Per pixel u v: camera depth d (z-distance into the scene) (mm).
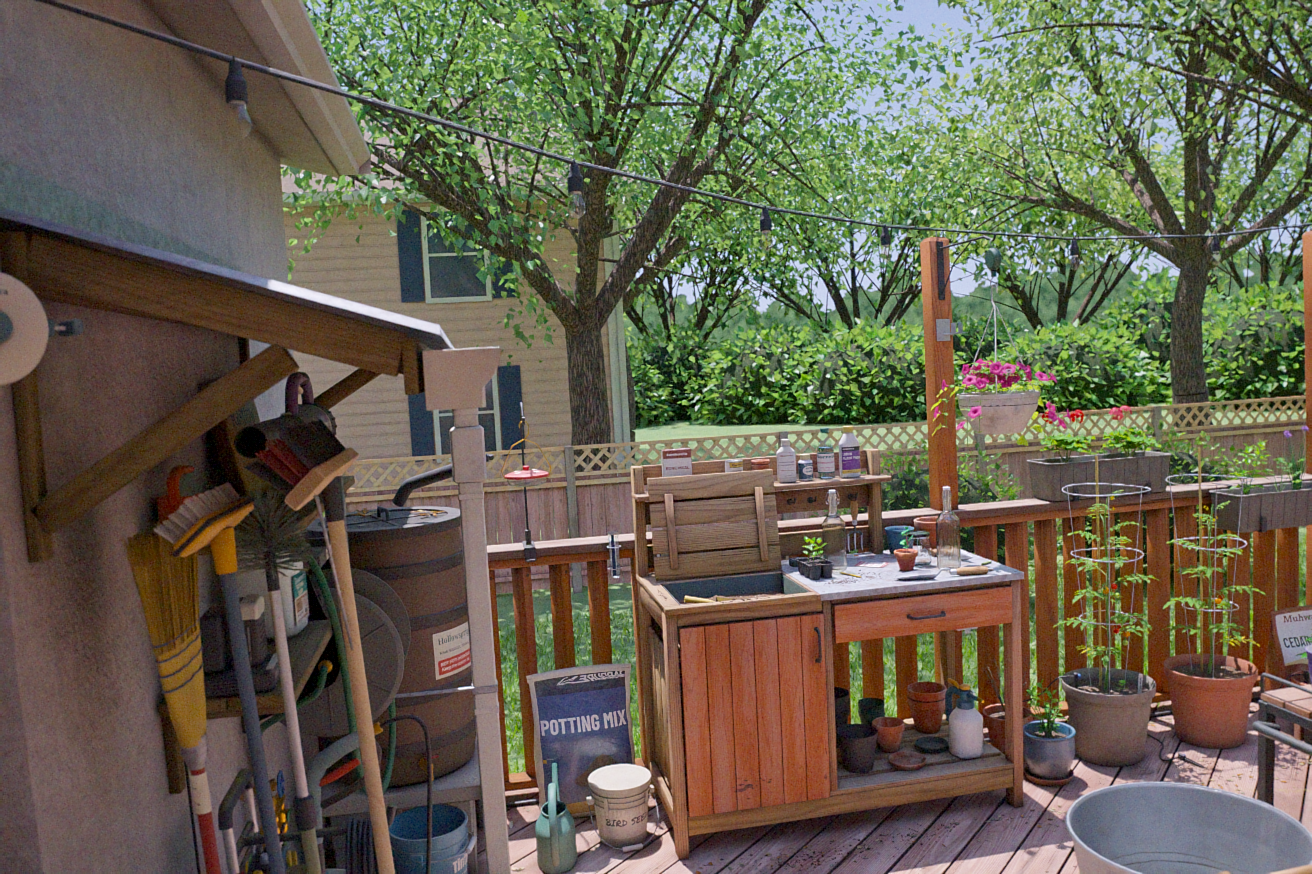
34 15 1555
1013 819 3481
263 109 2983
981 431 3513
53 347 1575
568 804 3667
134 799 1786
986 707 4115
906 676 4173
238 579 2385
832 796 3434
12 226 1449
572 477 10208
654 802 3807
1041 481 4250
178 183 2354
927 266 4089
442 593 3226
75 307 1679
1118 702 3788
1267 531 4460
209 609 2043
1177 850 2152
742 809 3356
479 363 1536
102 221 1817
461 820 3159
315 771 2215
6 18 1452
